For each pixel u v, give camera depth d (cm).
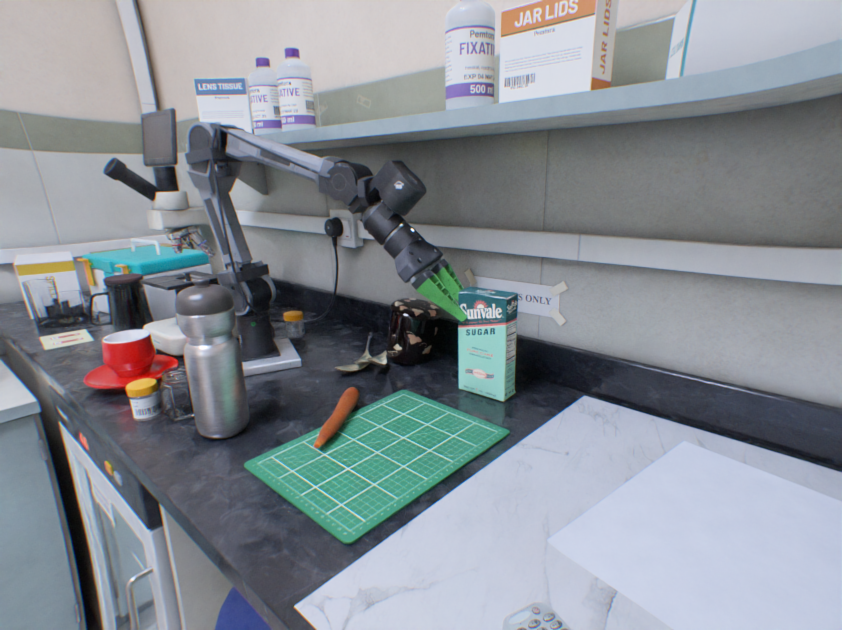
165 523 75.4
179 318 67.0
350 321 124.5
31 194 156.2
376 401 82.5
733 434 69.2
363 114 107.2
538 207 83.6
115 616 124.6
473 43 68.3
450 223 97.4
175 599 81.0
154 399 78.6
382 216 80.4
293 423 76.2
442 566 47.9
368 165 109.7
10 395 116.9
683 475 60.5
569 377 84.8
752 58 48.8
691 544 49.8
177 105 167.8
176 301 66.8
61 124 158.5
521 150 83.4
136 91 171.3
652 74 67.6
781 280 61.5
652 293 74.0
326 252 128.0
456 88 70.6
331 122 114.9
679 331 72.7
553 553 49.1
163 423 77.6
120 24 165.8
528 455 65.6
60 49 157.0
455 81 70.4
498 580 46.1
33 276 135.7
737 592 44.7
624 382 78.2
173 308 133.9
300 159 83.0
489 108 62.7
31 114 153.9
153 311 129.5
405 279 77.6
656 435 69.6
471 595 44.5
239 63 136.5
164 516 74.9
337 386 88.7
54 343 116.5
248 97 118.9
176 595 80.9
